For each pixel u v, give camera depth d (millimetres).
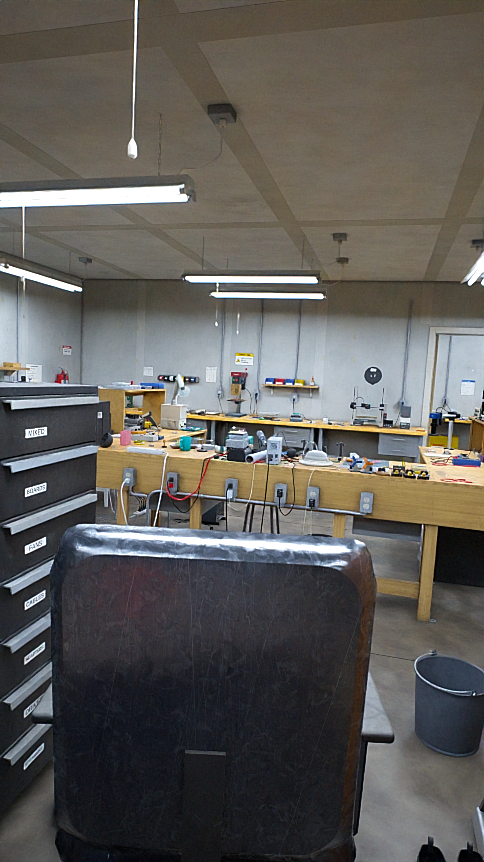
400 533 3378
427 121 2484
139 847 985
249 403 7008
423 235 4389
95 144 2933
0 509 1483
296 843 974
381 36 1890
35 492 1628
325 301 6638
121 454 3627
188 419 6568
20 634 1601
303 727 923
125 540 871
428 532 3188
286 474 3352
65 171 3362
